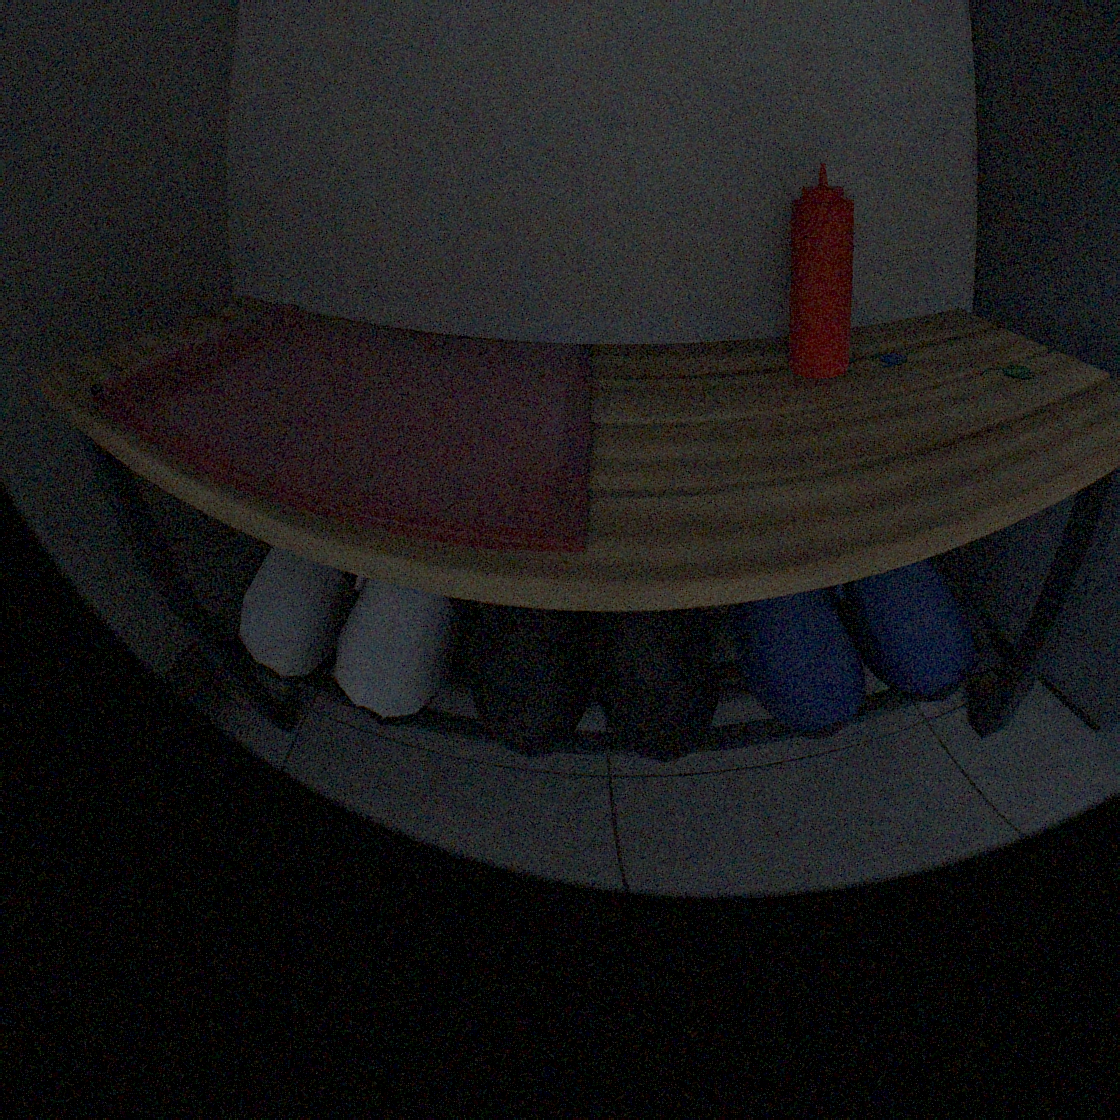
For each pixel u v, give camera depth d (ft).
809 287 1.306
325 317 1.306
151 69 0.980
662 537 0.619
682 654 0.746
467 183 1.549
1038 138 1.525
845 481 0.770
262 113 1.429
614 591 0.490
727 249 1.664
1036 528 1.083
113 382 0.404
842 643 0.770
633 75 1.699
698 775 0.500
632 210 1.632
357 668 0.424
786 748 0.621
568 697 0.570
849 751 0.569
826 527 0.636
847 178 1.771
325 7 1.534
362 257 1.435
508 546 0.539
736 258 1.664
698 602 0.505
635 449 0.901
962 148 1.870
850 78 1.829
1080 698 0.442
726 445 0.930
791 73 1.793
